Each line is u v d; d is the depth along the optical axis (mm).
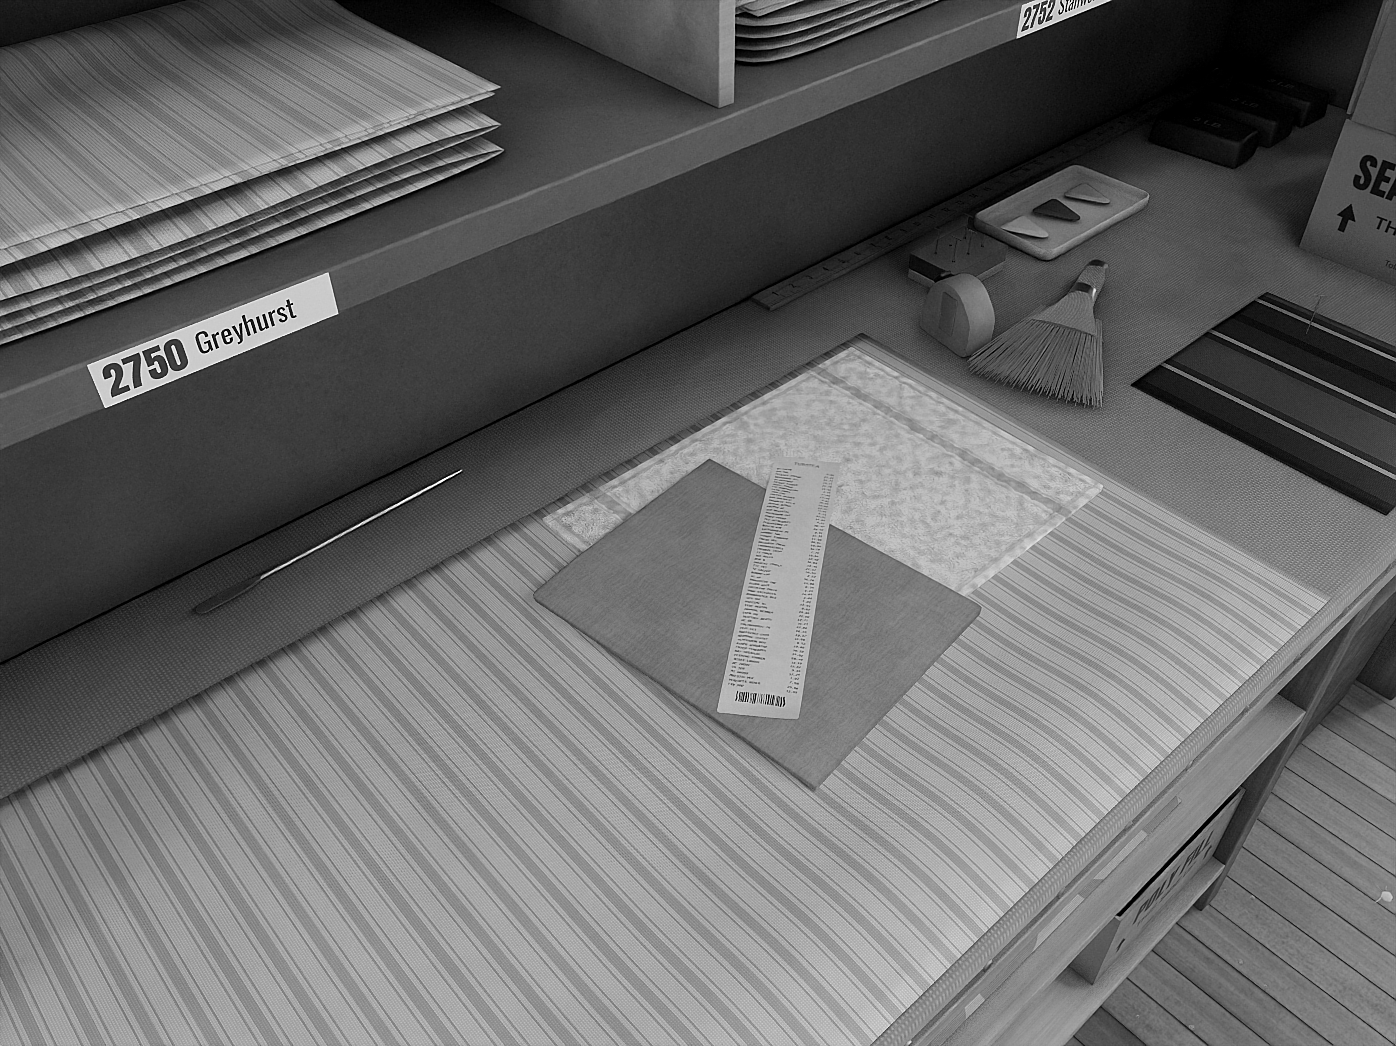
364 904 751
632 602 933
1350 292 1279
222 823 795
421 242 574
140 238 526
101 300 523
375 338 981
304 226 570
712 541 983
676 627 913
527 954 726
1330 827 1765
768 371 1176
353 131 581
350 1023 695
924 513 1014
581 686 881
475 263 1011
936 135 1355
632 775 822
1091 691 865
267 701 872
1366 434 1096
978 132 1408
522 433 1105
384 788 815
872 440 1087
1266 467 1065
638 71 715
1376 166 1247
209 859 775
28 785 818
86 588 919
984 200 1425
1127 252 1343
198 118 593
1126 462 1071
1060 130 1528
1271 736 1343
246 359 911
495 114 671
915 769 820
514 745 842
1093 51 1486
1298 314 1245
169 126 586
